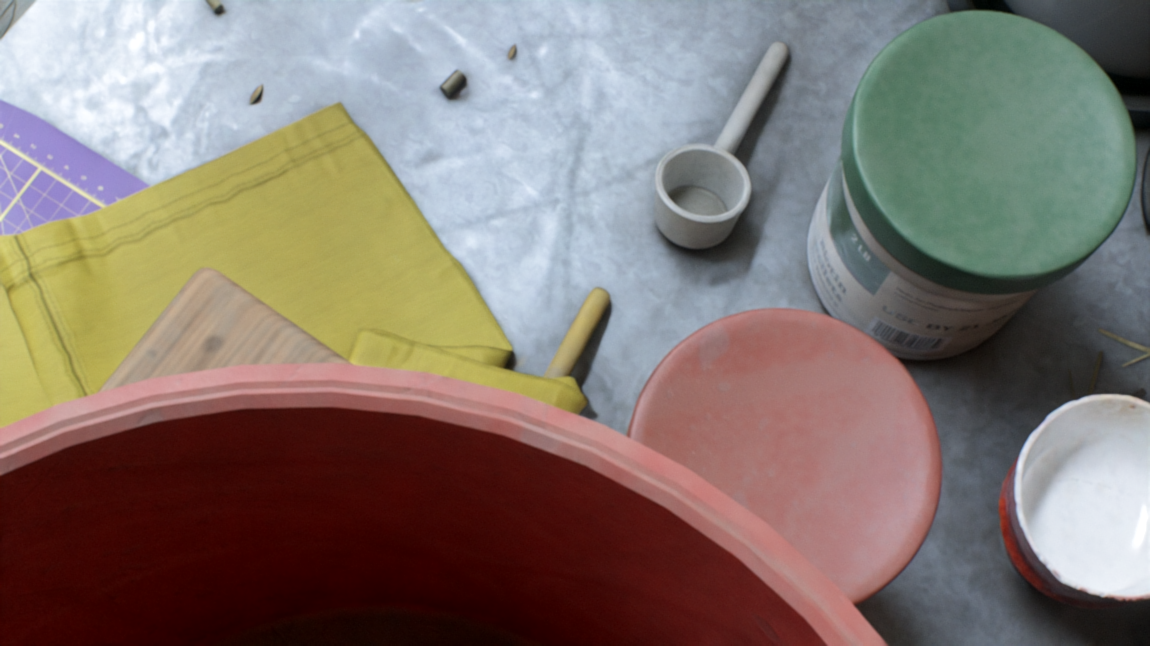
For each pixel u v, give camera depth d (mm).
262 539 207
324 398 161
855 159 612
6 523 169
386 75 767
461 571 223
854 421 581
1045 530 669
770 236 749
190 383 161
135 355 265
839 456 576
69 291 711
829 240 691
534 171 754
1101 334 741
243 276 727
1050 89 626
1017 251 604
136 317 718
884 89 622
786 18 785
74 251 720
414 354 708
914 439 579
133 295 722
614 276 740
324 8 776
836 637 155
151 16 771
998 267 600
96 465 166
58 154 744
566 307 734
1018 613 700
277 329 268
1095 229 607
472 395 162
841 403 582
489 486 180
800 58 779
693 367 584
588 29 779
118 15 771
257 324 268
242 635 248
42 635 203
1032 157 616
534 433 160
